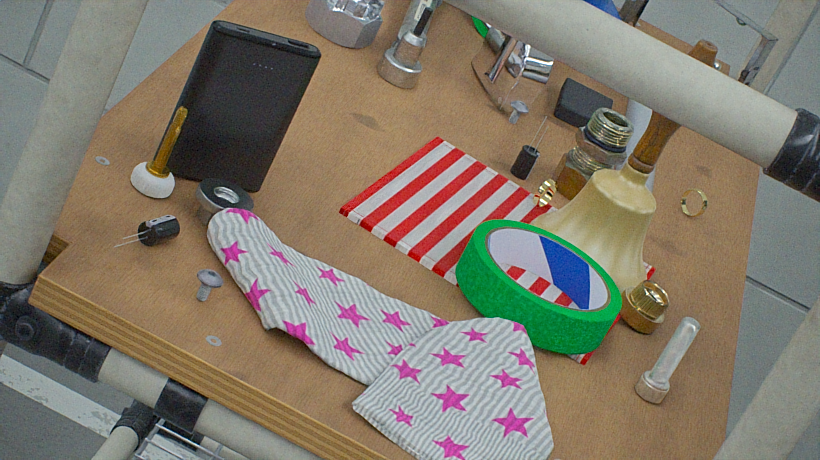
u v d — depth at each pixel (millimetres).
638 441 1017
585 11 808
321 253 1040
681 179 1371
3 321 923
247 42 1003
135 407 1863
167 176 1012
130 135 1060
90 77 864
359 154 1169
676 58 808
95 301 902
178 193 1027
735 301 1229
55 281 902
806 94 2141
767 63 1611
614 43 805
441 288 1067
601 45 805
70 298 903
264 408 903
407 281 1056
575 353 1060
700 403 1086
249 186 1058
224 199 1017
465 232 1132
